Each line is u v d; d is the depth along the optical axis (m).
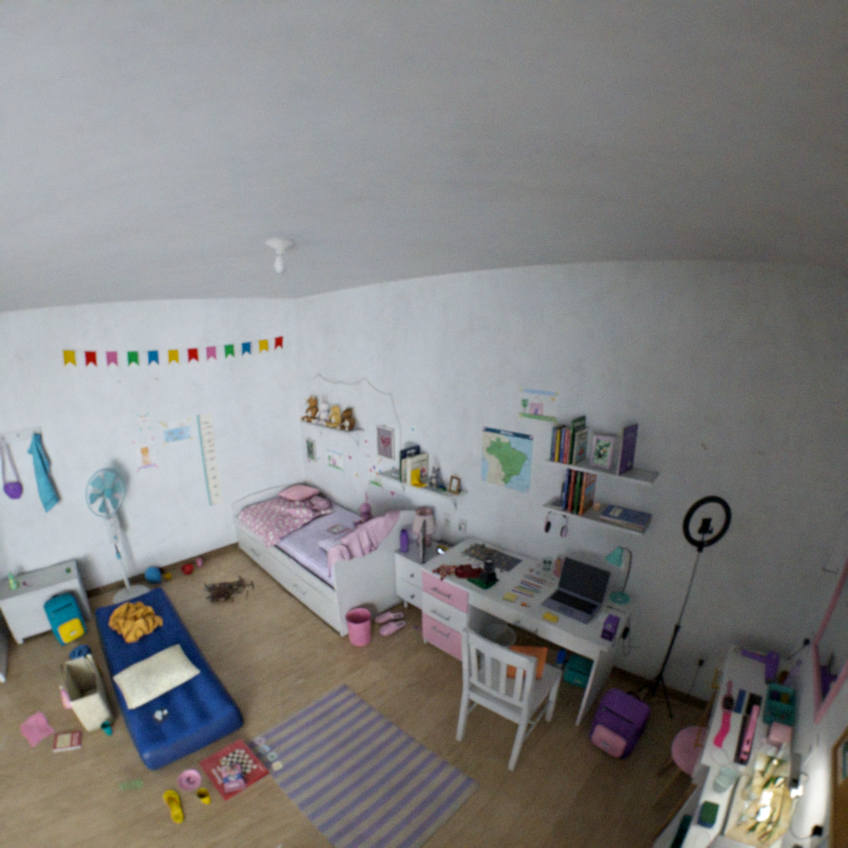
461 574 2.678
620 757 1.859
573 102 0.615
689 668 2.155
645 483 2.039
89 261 1.537
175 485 3.782
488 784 1.811
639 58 0.442
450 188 1.156
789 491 1.675
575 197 1.166
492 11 0.388
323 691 2.499
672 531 2.171
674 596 2.199
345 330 3.915
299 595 3.471
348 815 1.612
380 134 0.790
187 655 2.433
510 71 0.537
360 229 1.641
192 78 0.480
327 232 1.660
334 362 4.127
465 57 0.505
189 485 3.898
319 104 0.640
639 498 2.291
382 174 1.035
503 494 2.990
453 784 1.818
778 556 1.740
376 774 1.880
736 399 1.819
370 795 1.743
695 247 1.572
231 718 2.029
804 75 0.335
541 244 1.880
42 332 2.609
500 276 2.671
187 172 0.861
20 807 1.088
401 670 2.732
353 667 2.747
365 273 2.880
